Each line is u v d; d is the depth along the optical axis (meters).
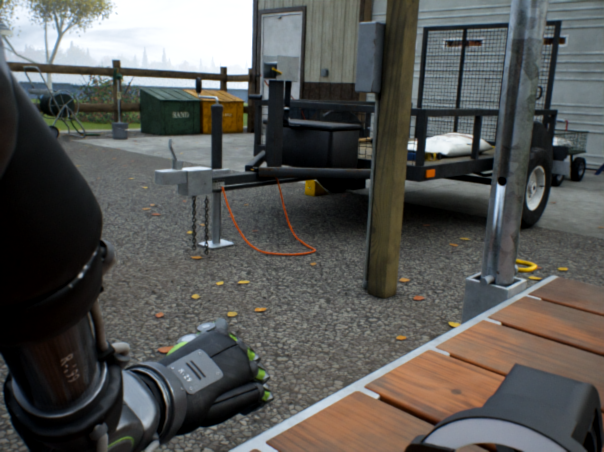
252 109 10.760
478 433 0.288
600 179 6.272
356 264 2.846
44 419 0.324
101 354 0.339
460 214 4.139
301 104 3.568
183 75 10.365
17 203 0.191
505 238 0.855
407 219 3.906
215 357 0.516
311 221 3.736
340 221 3.768
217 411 0.488
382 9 8.813
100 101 11.913
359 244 3.222
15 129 0.160
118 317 2.091
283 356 1.837
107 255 0.278
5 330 0.234
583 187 5.648
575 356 0.664
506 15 7.554
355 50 9.024
